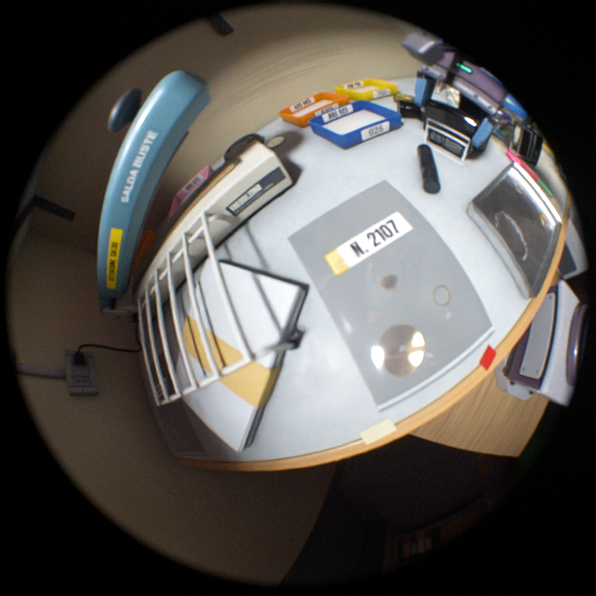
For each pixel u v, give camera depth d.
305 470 0.559
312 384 0.165
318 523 0.309
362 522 0.523
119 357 0.286
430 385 0.121
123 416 0.208
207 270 0.220
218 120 0.252
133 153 0.077
